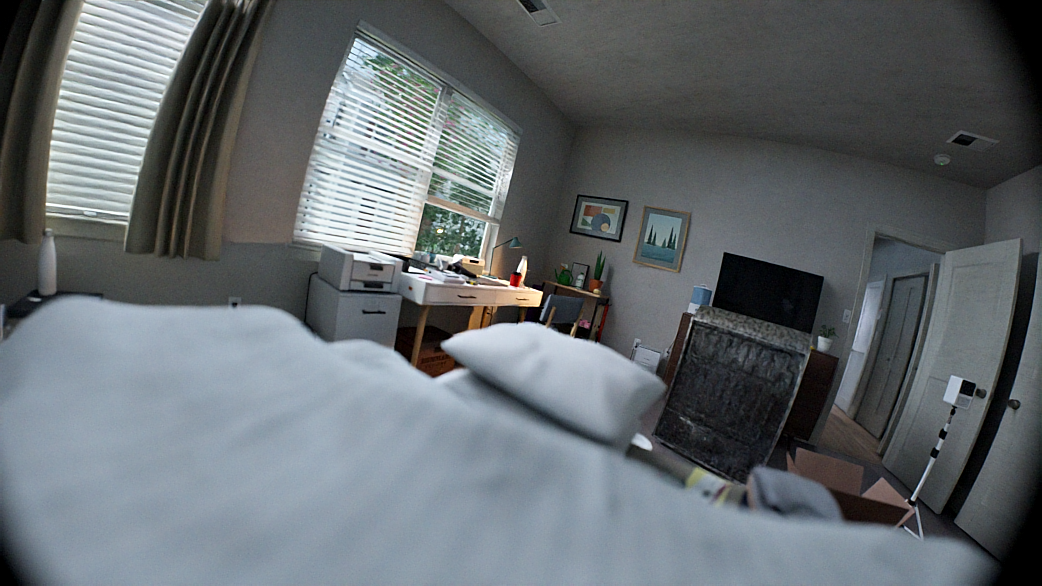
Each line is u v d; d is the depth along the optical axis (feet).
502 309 10.955
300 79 4.295
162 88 2.663
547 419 2.632
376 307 5.281
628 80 7.704
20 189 1.343
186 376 1.011
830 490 2.246
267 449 0.872
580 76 8.227
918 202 4.816
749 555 0.740
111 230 2.556
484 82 7.685
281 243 4.930
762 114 6.669
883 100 3.724
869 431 7.494
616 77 7.744
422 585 0.587
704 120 8.298
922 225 4.769
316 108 4.720
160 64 2.488
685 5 4.344
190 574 0.359
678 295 9.494
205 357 1.230
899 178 5.161
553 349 2.957
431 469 1.038
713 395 5.293
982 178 3.161
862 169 5.904
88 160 2.118
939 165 4.000
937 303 4.513
